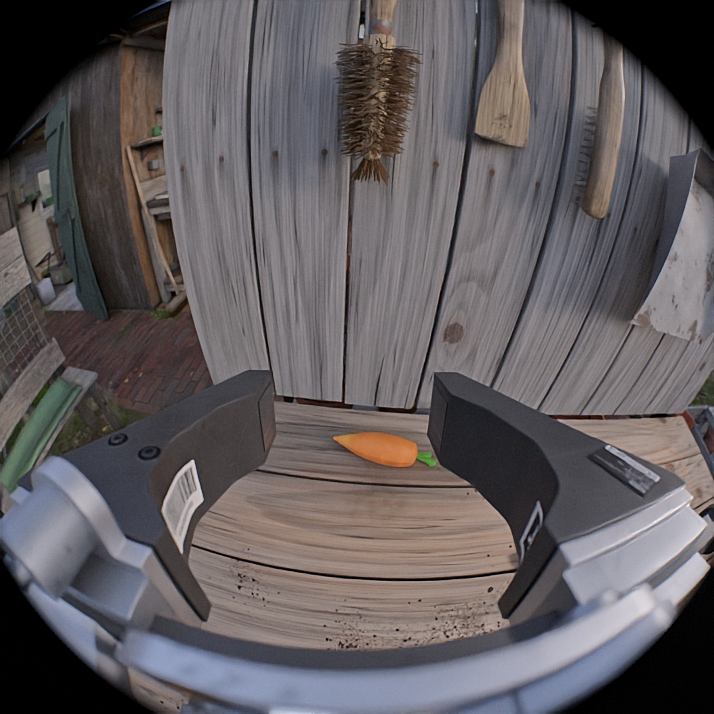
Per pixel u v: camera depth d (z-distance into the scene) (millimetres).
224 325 397
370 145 210
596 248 279
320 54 183
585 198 216
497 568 284
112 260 1842
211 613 224
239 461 83
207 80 192
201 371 1652
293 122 232
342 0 137
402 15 147
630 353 371
